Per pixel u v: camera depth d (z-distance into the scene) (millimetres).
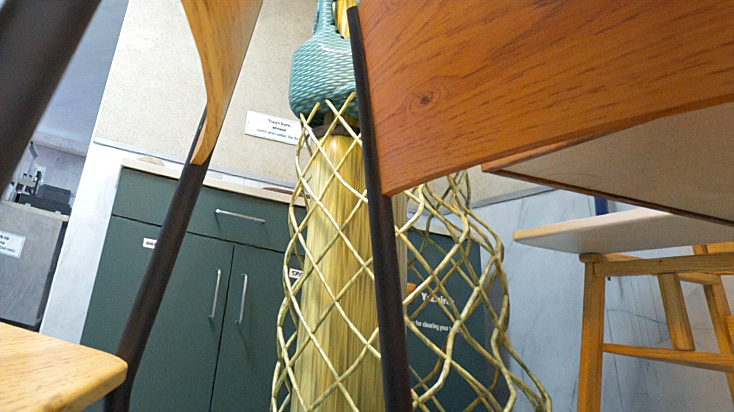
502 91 292
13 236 3603
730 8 191
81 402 236
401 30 407
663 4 214
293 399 979
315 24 1505
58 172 8946
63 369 273
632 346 852
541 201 1741
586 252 998
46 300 4146
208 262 1679
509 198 1894
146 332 382
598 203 1452
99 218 2177
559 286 1565
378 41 447
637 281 1314
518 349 1652
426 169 352
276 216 1783
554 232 912
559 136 253
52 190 3982
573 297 1502
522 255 1759
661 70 210
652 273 848
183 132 2417
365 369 983
